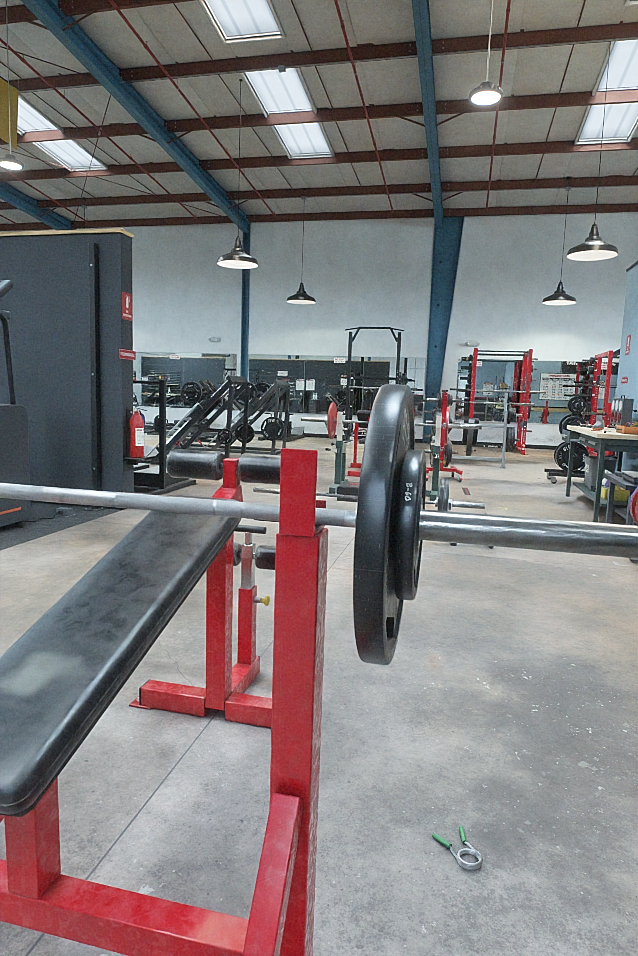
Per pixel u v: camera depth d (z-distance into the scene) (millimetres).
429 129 10473
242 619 2480
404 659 2781
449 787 1876
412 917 1399
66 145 12672
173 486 7069
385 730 2185
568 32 8420
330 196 14033
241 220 15650
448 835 1668
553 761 2029
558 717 2314
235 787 1841
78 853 1556
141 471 7037
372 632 823
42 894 1236
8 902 1241
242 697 2231
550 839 1665
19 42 9314
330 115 10798
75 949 1288
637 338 7377
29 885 1223
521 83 9655
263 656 2761
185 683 2481
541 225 14467
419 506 954
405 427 1004
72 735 1131
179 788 1827
